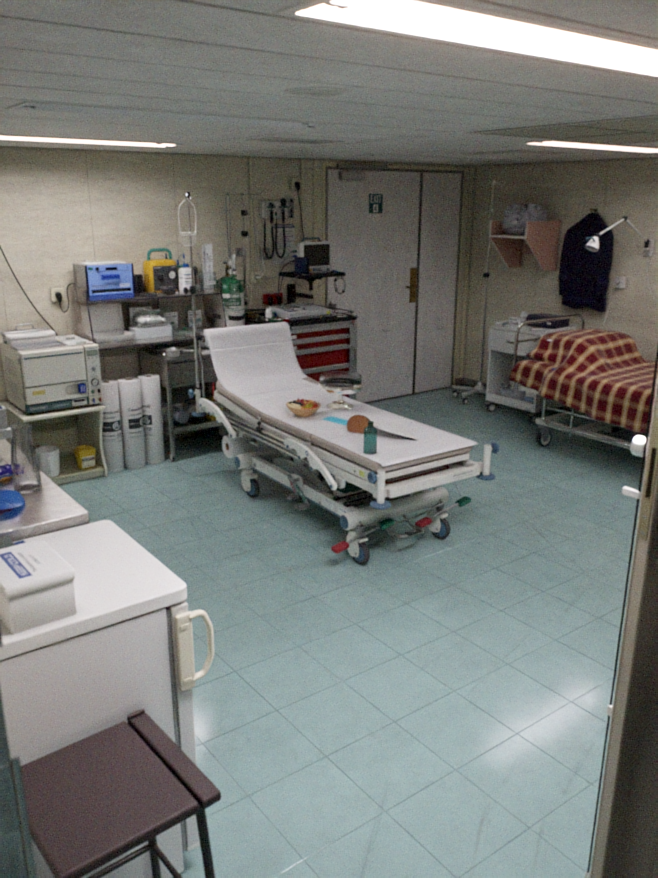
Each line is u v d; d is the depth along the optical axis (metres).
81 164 4.933
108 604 1.741
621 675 1.577
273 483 4.923
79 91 2.347
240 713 2.709
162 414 5.387
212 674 2.932
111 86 2.234
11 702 1.633
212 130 3.601
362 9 1.318
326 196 6.100
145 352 5.339
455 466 3.872
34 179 4.788
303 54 1.743
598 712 2.719
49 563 1.693
